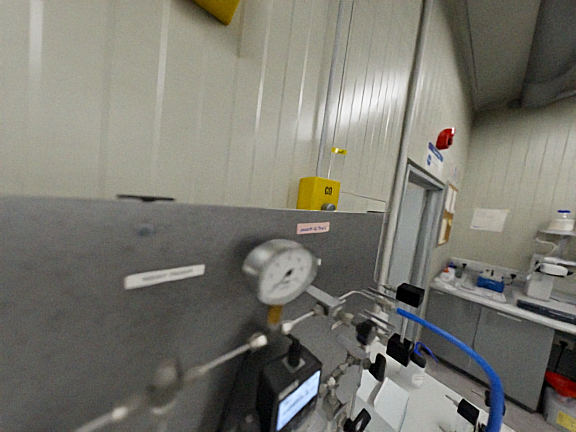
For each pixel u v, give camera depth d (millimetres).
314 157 392
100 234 96
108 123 186
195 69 229
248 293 163
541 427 1043
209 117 247
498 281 1411
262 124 300
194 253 128
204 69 235
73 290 93
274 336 139
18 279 81
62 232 88
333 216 233
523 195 1559
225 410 148
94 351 101
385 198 668
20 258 81
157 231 112
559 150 1433
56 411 95
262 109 297
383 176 631
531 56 1060
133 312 110
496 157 1697
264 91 294
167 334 124
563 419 1030
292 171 357
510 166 1626
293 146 350
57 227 86
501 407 140
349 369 332
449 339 155
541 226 1478
